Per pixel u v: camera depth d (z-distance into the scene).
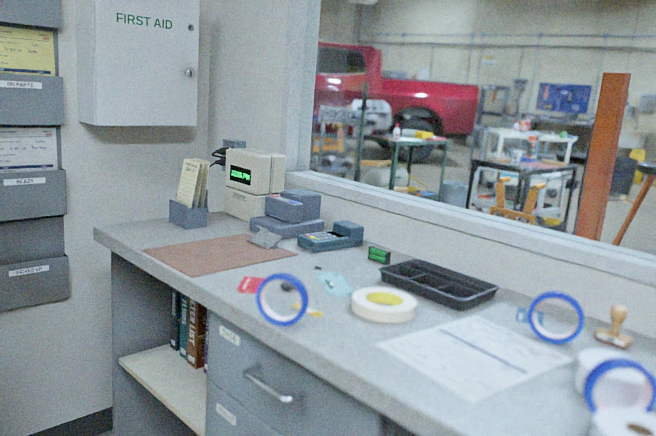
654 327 1.156
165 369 1.664
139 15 1.798
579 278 1.254
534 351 1.032
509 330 1.118
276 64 1.901
